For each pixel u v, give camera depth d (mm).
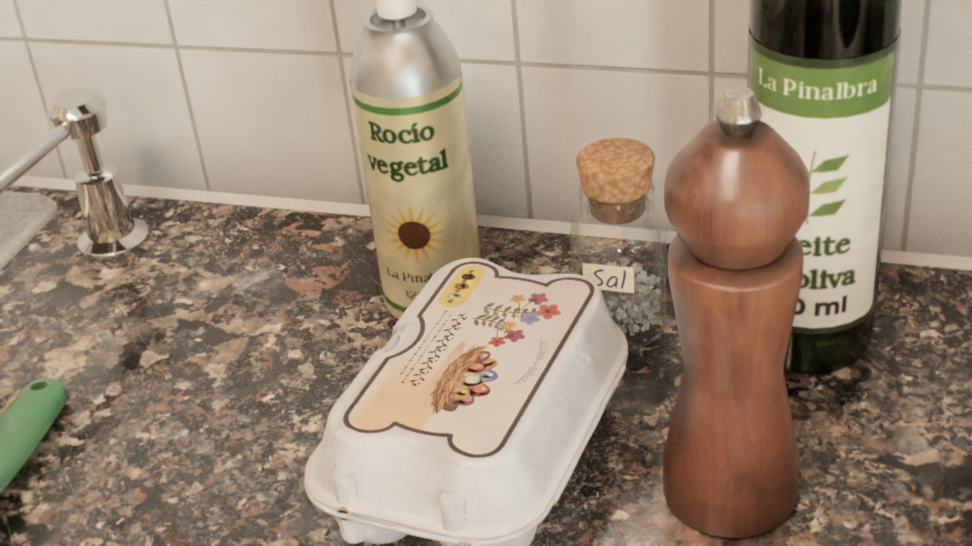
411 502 525
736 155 463
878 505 559
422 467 521
